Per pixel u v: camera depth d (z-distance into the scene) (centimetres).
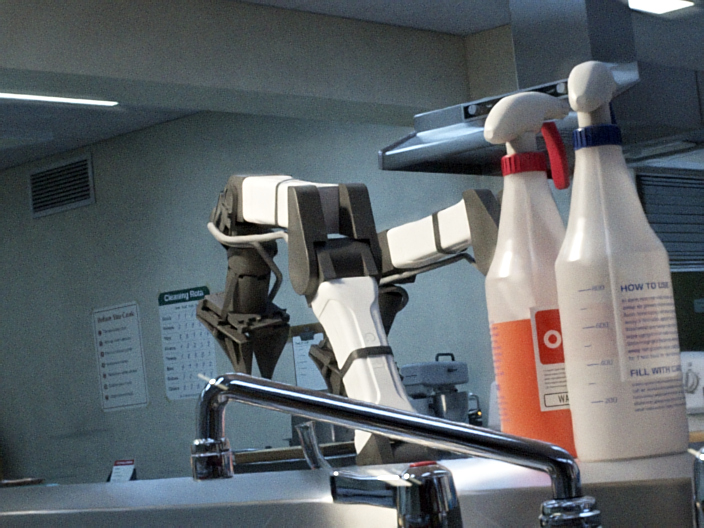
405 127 776.6
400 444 171.3
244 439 852.2
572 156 466.5
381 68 705.2
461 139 435.6
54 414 960.0
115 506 126.7
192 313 877.7
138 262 907.3
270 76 652.9
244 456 652.6
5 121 838.5
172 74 613.2
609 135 120.1
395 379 175.5
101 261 929.0
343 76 685.9
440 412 694.6
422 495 94.9
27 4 565.9
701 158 902.6
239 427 854.6
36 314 970.6
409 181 775.3
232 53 638.5
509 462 90.3
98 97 624.3
